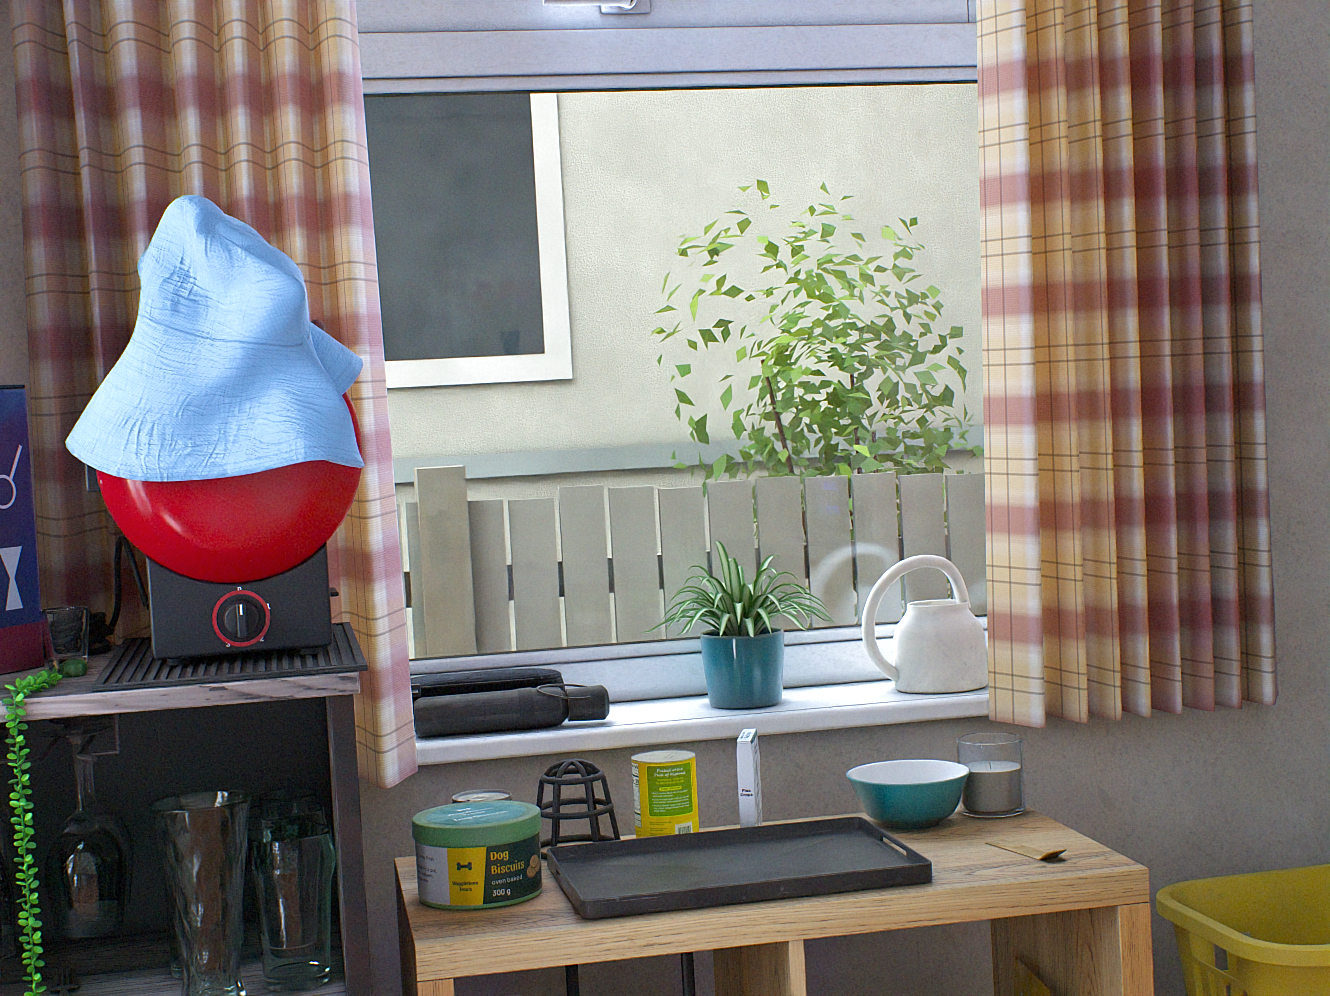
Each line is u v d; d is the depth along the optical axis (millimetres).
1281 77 2549
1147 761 2547
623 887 2023
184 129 2172
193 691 1718
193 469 1755
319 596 1836
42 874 2076
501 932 1894
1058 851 2056
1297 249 2562
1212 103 2408
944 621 2520
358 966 1763
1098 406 2405
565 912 1957
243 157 2162
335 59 2176
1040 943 2227
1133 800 2545
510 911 1973
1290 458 2571
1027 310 2365
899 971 2492
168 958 1990
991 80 2390
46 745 2073
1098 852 2086
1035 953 2245
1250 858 2580
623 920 1914
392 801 2359
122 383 1753
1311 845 2597
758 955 2079
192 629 1810
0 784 2065
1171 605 2428
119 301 2219
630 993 2425
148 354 1751
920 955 2496
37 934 1690
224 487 1777
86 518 2213
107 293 2173
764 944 2047
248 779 2115
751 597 2491
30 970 1687
